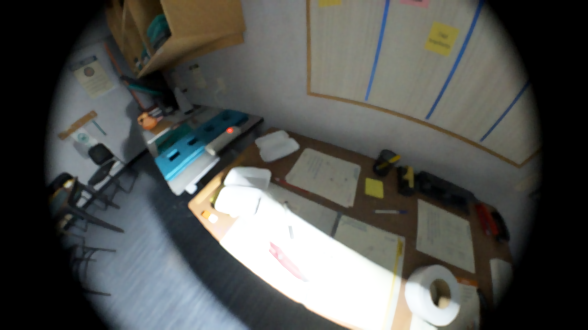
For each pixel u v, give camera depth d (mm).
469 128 259
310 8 292
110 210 1078
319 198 465
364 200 443
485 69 151
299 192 487
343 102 489
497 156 224
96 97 944
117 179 1397
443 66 221
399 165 529
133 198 1246
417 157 452
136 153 1792
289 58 464
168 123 900
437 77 248
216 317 569
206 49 584
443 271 202
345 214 415
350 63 365
